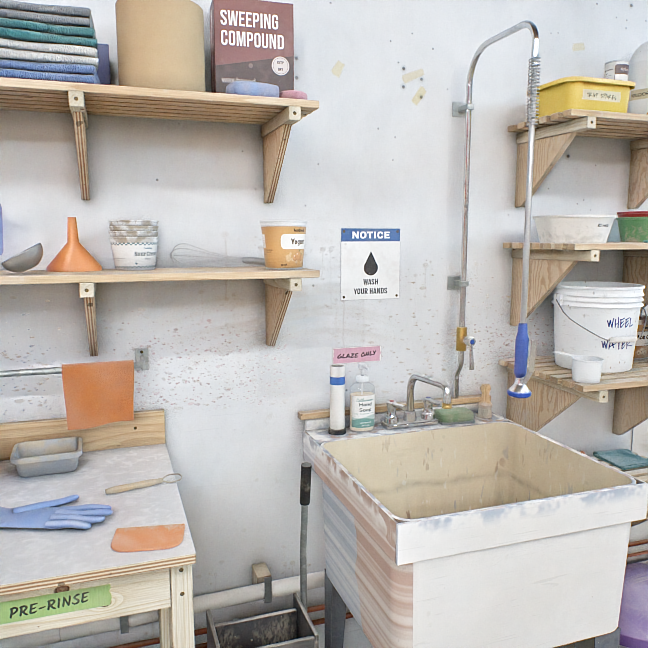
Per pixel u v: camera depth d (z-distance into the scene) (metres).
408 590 1.220
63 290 1.525
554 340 1.874
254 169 1.637
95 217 1.527
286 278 1.458
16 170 1.457
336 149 1.702
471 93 1.760
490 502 1.844
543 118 1.690
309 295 1.733
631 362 1.779
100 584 1.052
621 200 2.039
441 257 1.852
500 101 1.846
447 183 1.825
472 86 1.810
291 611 1.576
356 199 1.740
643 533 2.267
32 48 1.207
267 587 1.681
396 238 1.793
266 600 1.685
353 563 1.442
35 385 1.533
